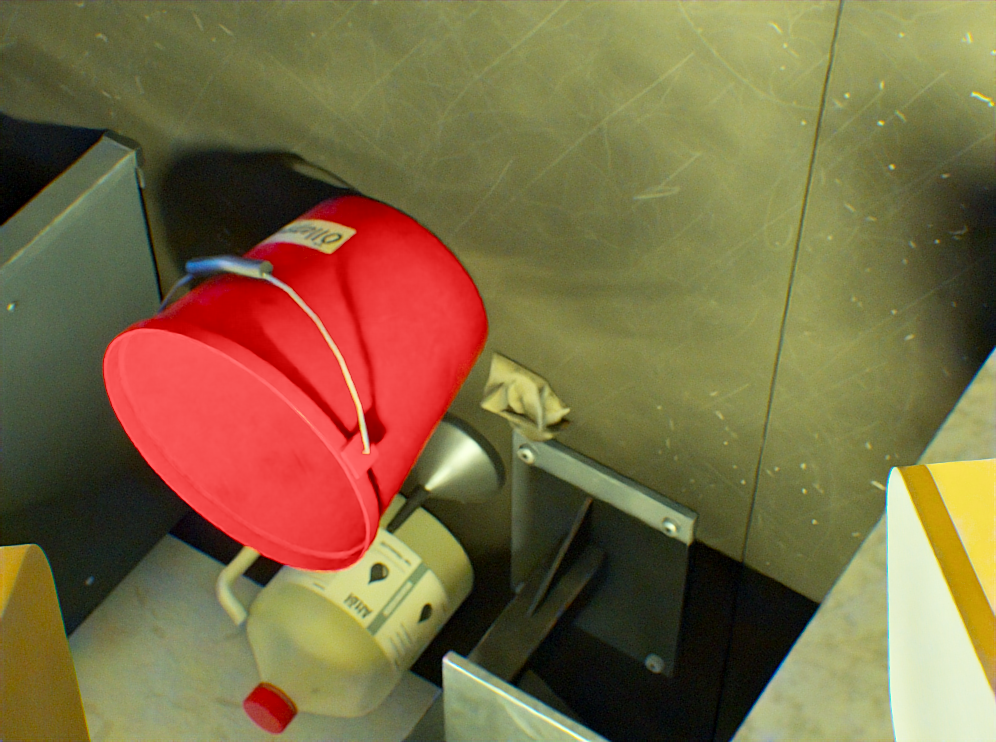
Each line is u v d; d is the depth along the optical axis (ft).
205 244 6.869
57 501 7.230
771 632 6.490
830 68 4.741
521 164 5.601
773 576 6.268
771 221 5.180
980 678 0.325
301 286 5.786
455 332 6.025
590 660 7.304
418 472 6.739
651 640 6.877
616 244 5.601
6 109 7.014
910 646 0.386
